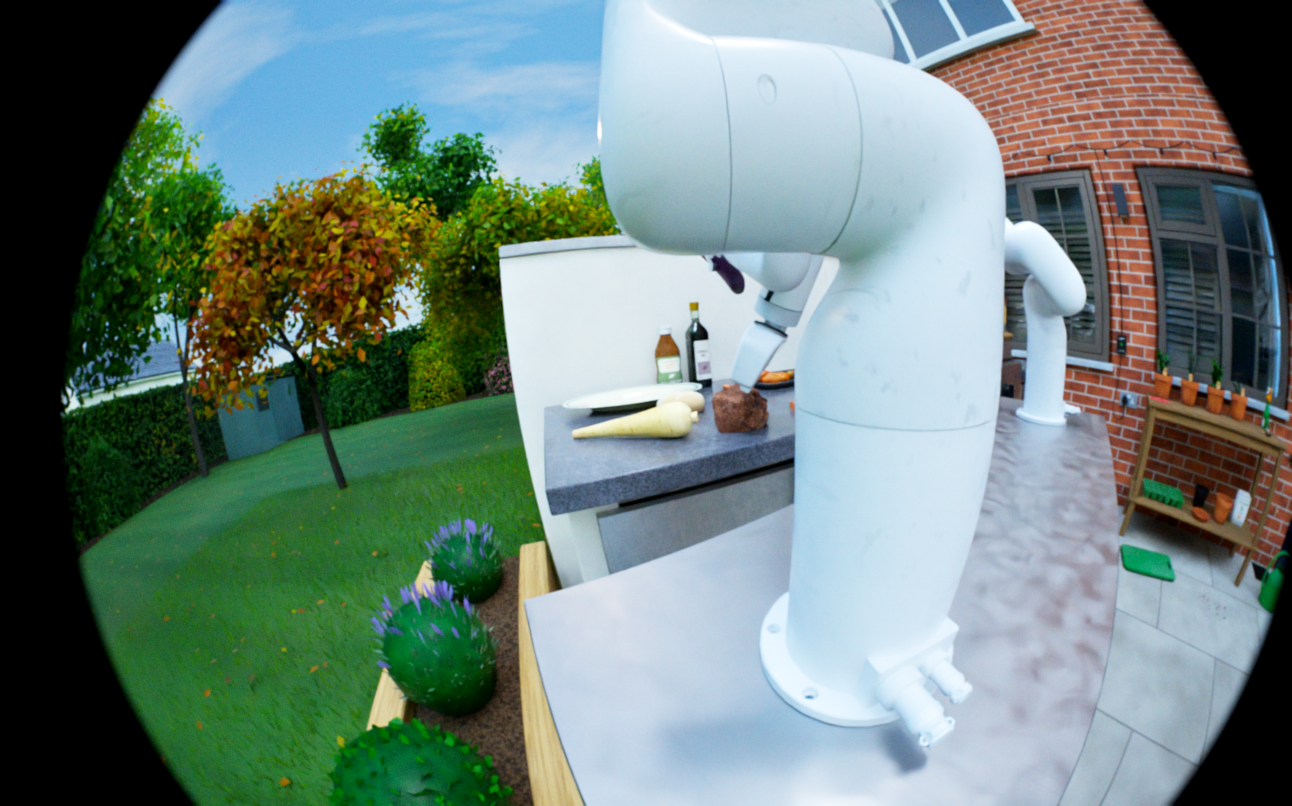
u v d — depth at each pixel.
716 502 0.561
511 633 0.806
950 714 0.110
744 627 0.214
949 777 0.076
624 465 0.500
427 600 0.577
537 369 1.005
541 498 1.082
